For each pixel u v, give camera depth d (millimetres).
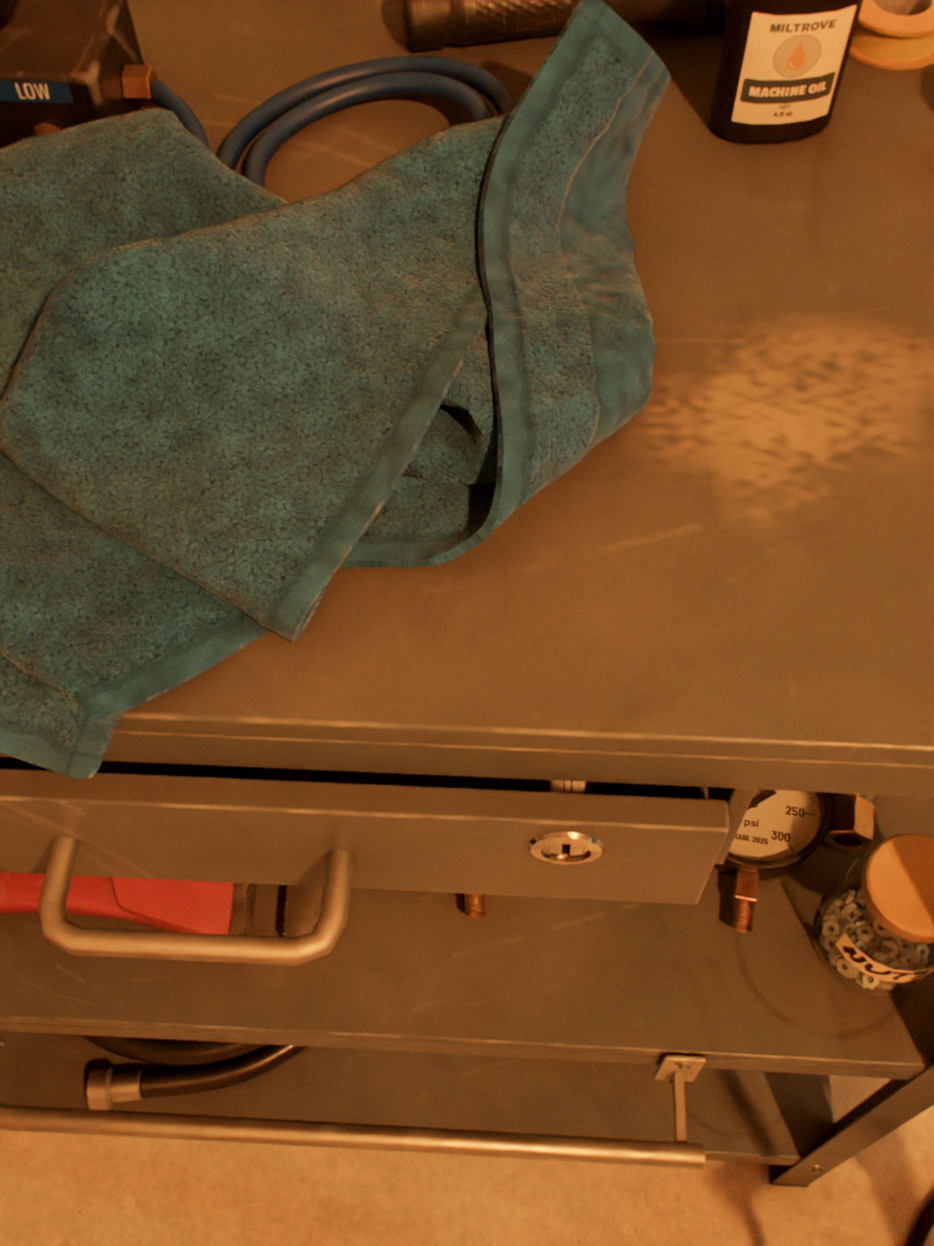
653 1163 718
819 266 490
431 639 404
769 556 418
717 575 415
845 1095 1163
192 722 392
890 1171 1128
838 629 403
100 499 406
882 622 404
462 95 516
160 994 754
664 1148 719
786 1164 1041
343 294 428
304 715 390
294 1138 727
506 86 516
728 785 410
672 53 563
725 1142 1022
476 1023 742
